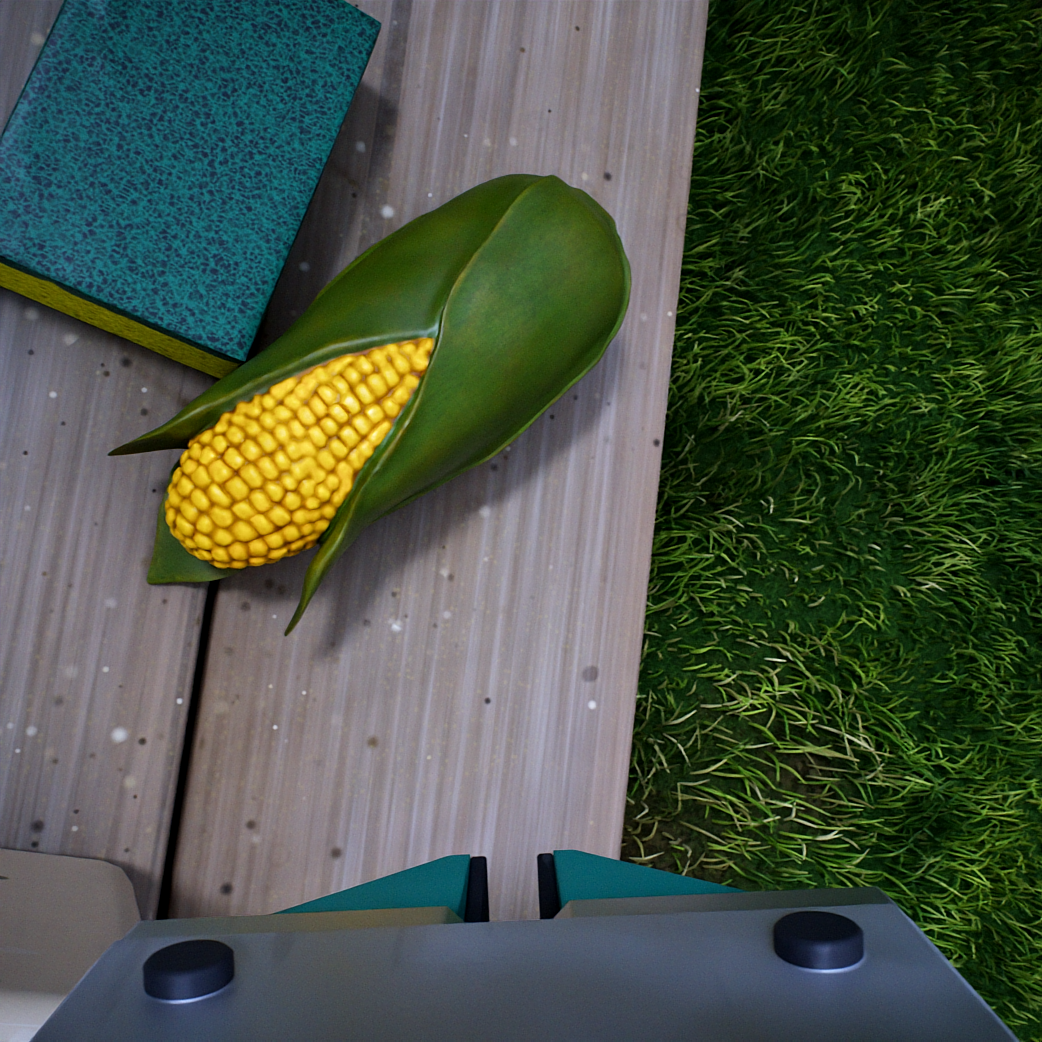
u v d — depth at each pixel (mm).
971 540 1363
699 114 1290
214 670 305
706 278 1276
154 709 299
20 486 292
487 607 334
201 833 300
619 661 347
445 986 77
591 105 360
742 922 85
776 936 79
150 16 280
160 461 304
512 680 334
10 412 292
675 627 1226
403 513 327
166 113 280
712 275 1246
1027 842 1369
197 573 298
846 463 1322
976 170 1426
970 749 1351
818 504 1287
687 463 1248
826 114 1353
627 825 1173
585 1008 73
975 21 1447
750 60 1321
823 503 1306
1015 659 1367
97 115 274
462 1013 73
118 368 303
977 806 1316
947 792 1319
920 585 1345
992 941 1339
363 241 330
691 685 1227
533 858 332
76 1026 74
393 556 325
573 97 358
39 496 293
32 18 302
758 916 86
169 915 297
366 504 272
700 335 1250
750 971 77
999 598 1385
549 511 343
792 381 1305
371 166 332
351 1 334
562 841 336
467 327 272
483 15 349
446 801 324
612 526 350
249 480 263
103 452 299
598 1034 70
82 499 297
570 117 357
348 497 272
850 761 1290
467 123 344
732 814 1178
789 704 1268
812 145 1342
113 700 295
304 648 314
